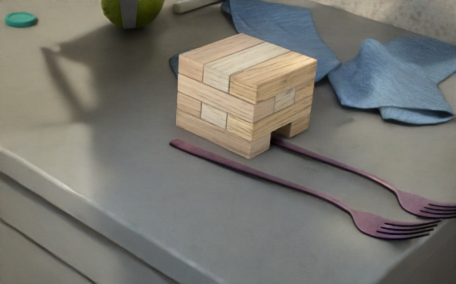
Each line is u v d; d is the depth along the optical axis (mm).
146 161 569
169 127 619
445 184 568
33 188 559
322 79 724
